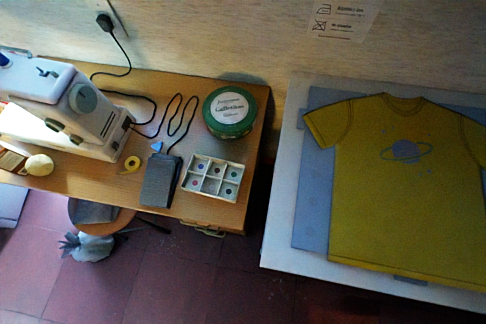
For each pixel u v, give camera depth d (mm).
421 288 511
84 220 939
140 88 837
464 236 532
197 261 1333
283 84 808
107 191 704
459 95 682
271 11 577
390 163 600
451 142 615
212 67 798
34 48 887
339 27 580
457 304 498
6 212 1369
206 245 1361
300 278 1283
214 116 707
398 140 622
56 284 1314
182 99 814
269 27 618
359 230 545
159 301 1267
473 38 544
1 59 499
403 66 650
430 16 518
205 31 668
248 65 758
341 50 641
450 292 507
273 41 656
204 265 1323
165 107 804
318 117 655
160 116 792
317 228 554
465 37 546
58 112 512
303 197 581
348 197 573
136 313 1251
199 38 695
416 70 654
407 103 664
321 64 698
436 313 1205
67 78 511
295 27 604
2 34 848
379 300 1235
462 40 553
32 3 694
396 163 599
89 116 591
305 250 547
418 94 688
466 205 556
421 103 660
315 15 564
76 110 534
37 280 1325
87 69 877
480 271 506
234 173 706
